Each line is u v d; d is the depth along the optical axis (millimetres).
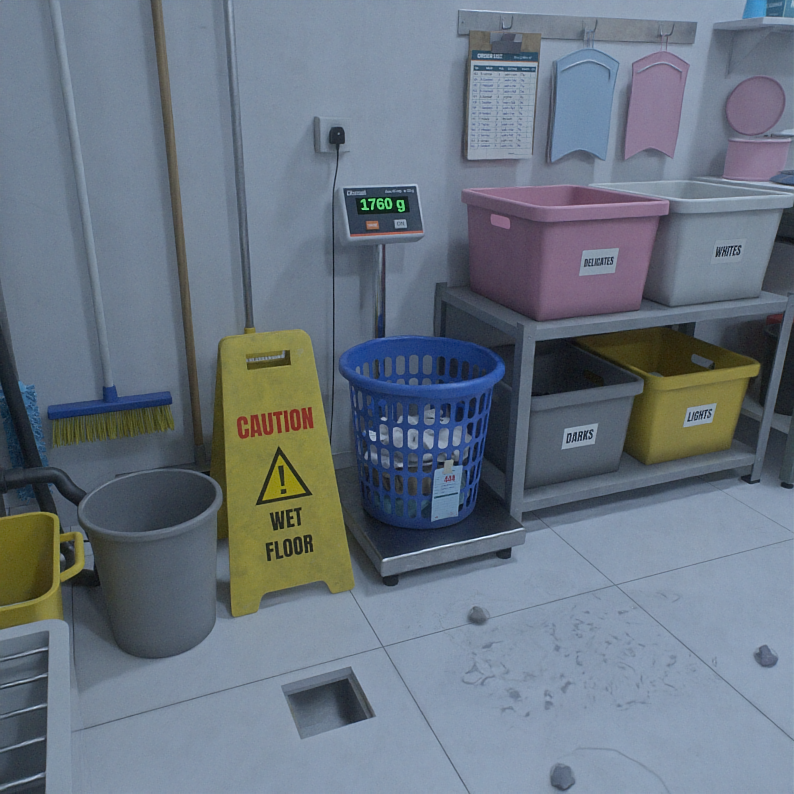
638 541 2062
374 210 2012
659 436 2233
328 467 1789
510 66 2120
